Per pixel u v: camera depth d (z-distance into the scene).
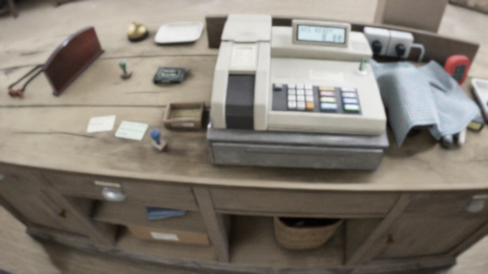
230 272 1.426
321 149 0.685
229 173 0.765
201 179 0.757
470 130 0.815
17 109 0.955
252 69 0.684
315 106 0.683
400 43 0.930
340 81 0.734
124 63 0.966
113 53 1.107
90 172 0.779
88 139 0.849
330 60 0.788
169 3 3.213
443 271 1.369
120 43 1.147
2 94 1.022
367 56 0.762
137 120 0.885
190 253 1.416
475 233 1.031
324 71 0.757
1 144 0.853
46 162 0.802
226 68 0.690
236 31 0.772
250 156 0.726
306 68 0.766
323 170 0.759
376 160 0.699
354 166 0.725
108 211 1.249
